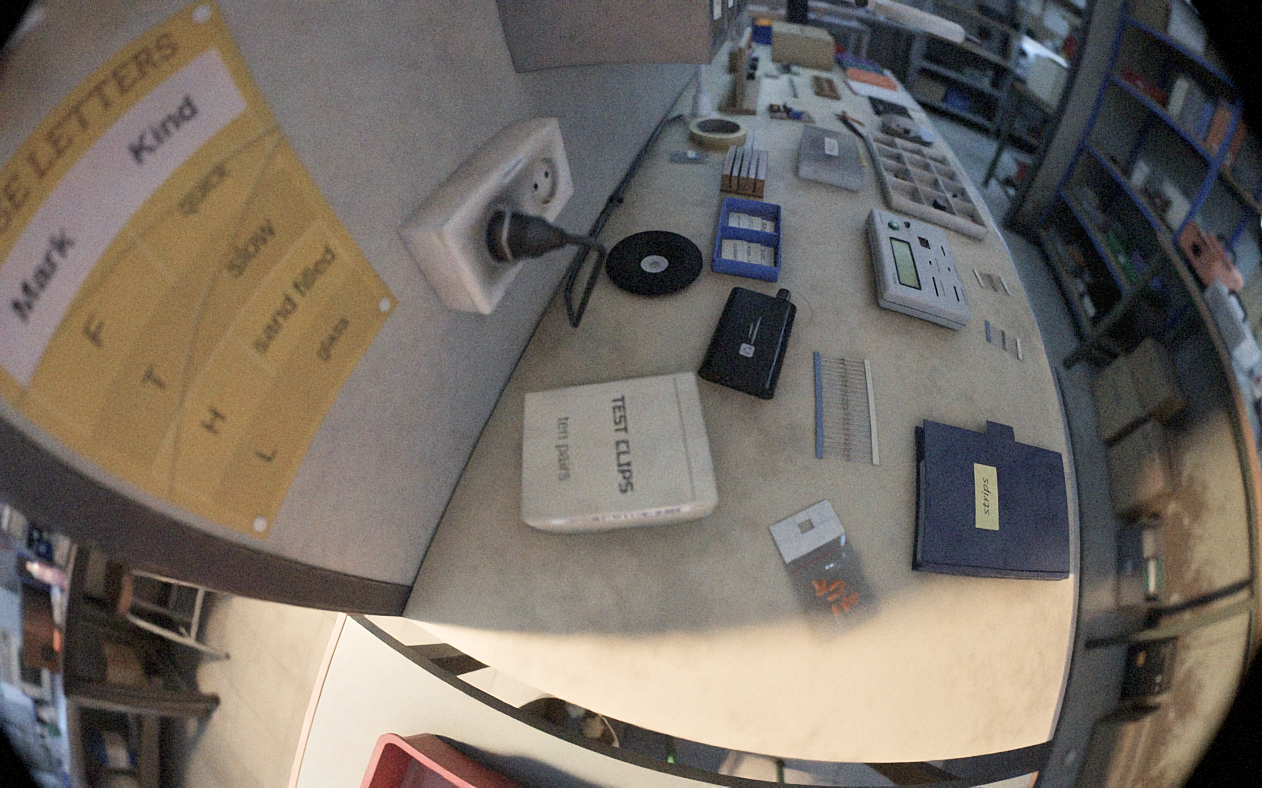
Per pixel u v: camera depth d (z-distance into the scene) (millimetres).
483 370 346
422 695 270
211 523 124
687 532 290
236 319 128
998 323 338
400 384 251
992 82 1885
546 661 251
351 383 210
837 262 412
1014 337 324
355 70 139
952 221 417
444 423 308
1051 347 1094
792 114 621
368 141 169
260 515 153
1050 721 114
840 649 223
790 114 639
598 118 423
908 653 207
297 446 176
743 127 570
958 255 400
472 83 223
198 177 88
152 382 91
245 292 130
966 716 159
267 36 84
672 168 552
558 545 298
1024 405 282
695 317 394
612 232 482
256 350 143
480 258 236
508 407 369
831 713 198
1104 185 819
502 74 247
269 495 159
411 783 217
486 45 217
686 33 197
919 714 176
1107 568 582
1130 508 582
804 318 377
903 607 227
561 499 256
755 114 647
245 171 109
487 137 261
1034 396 284
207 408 120
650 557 284
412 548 291
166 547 95
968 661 185
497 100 255
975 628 198
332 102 137
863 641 222
